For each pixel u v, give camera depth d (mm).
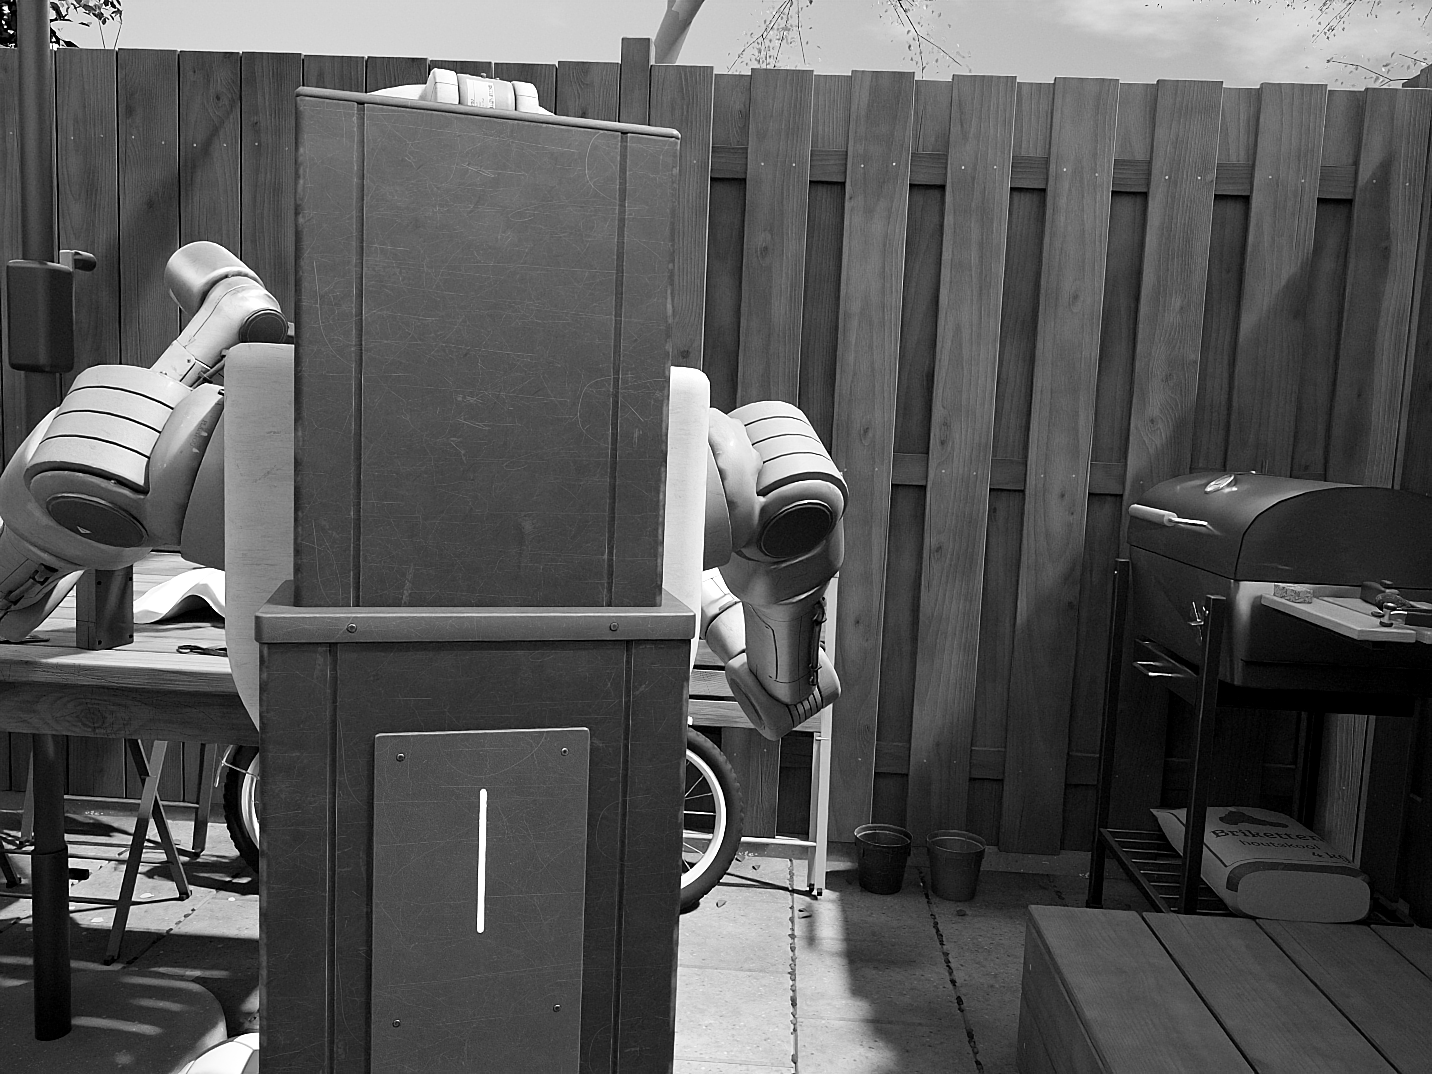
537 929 618
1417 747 2377
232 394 673
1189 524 1925
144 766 2074
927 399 2515
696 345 2495
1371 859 2472
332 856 588
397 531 592
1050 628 2519
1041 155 2448
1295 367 2433
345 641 574
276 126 2493
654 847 633
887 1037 1853
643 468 623
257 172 2506
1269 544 1767
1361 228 2397
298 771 577
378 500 588
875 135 2429
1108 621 2545
